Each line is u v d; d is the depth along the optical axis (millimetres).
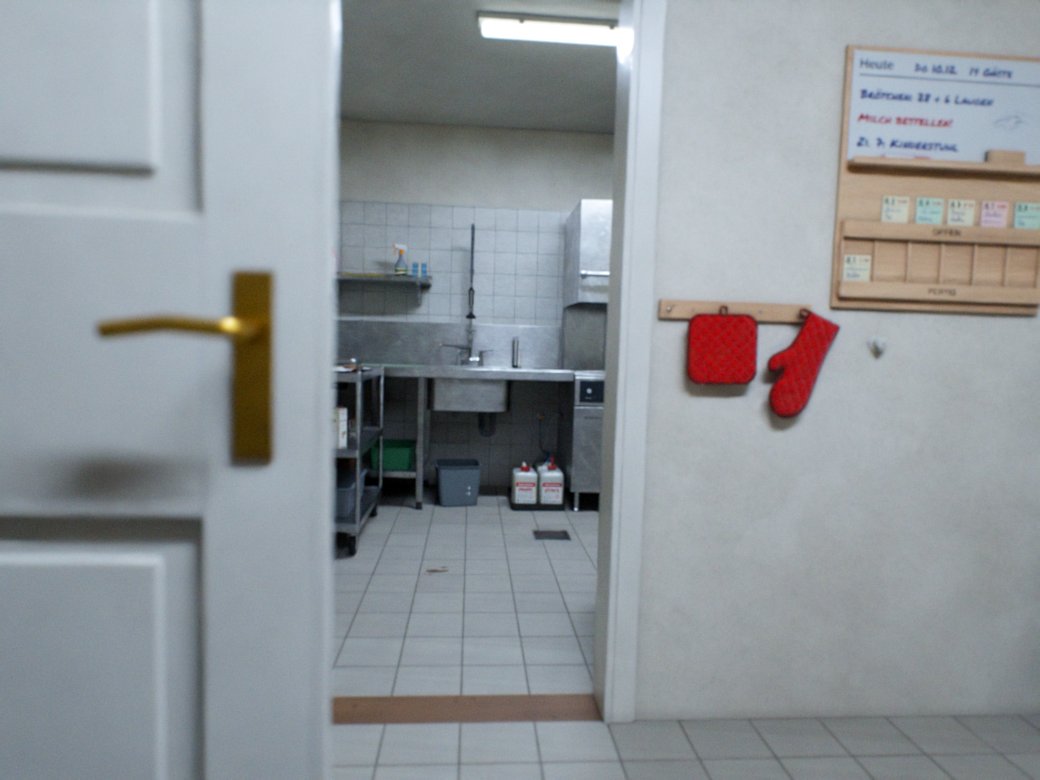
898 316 1781
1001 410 1824
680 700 1814
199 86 633
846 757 1671
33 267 623
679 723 1803
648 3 1653
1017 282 1784
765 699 1833
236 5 619
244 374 641
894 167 1724
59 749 664
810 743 1726
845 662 1844
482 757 1627
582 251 3899
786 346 1763
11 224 619
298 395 650
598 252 3906
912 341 1789
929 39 1731
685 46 1684
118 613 658
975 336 1802
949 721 1850
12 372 629
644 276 1704
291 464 655
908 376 1796
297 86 629
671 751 1674
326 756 680
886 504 1818
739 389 1762
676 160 1704
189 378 641
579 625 2409
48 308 627
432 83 3785
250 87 626
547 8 2899
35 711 659
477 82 3751
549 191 4586
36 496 639
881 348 1748
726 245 1730
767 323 1754
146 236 629
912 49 1714
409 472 3953
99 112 623
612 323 1806
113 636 660
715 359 1705
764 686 1830
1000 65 1733
